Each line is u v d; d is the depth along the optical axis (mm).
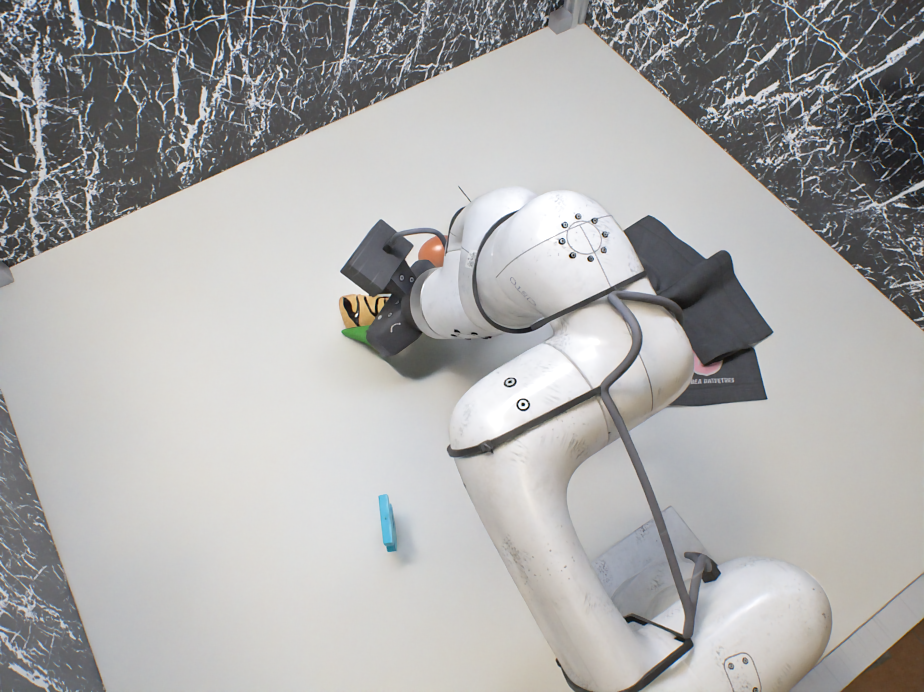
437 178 949
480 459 379
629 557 691
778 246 893
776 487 740
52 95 736
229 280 868
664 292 801
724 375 801
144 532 717
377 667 656
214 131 893
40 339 828
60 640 620
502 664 657
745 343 807
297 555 706
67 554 707
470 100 1021
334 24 869
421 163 962
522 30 1076
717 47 892
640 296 394
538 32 1094
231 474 747
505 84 1037
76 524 721
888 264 829
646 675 376
